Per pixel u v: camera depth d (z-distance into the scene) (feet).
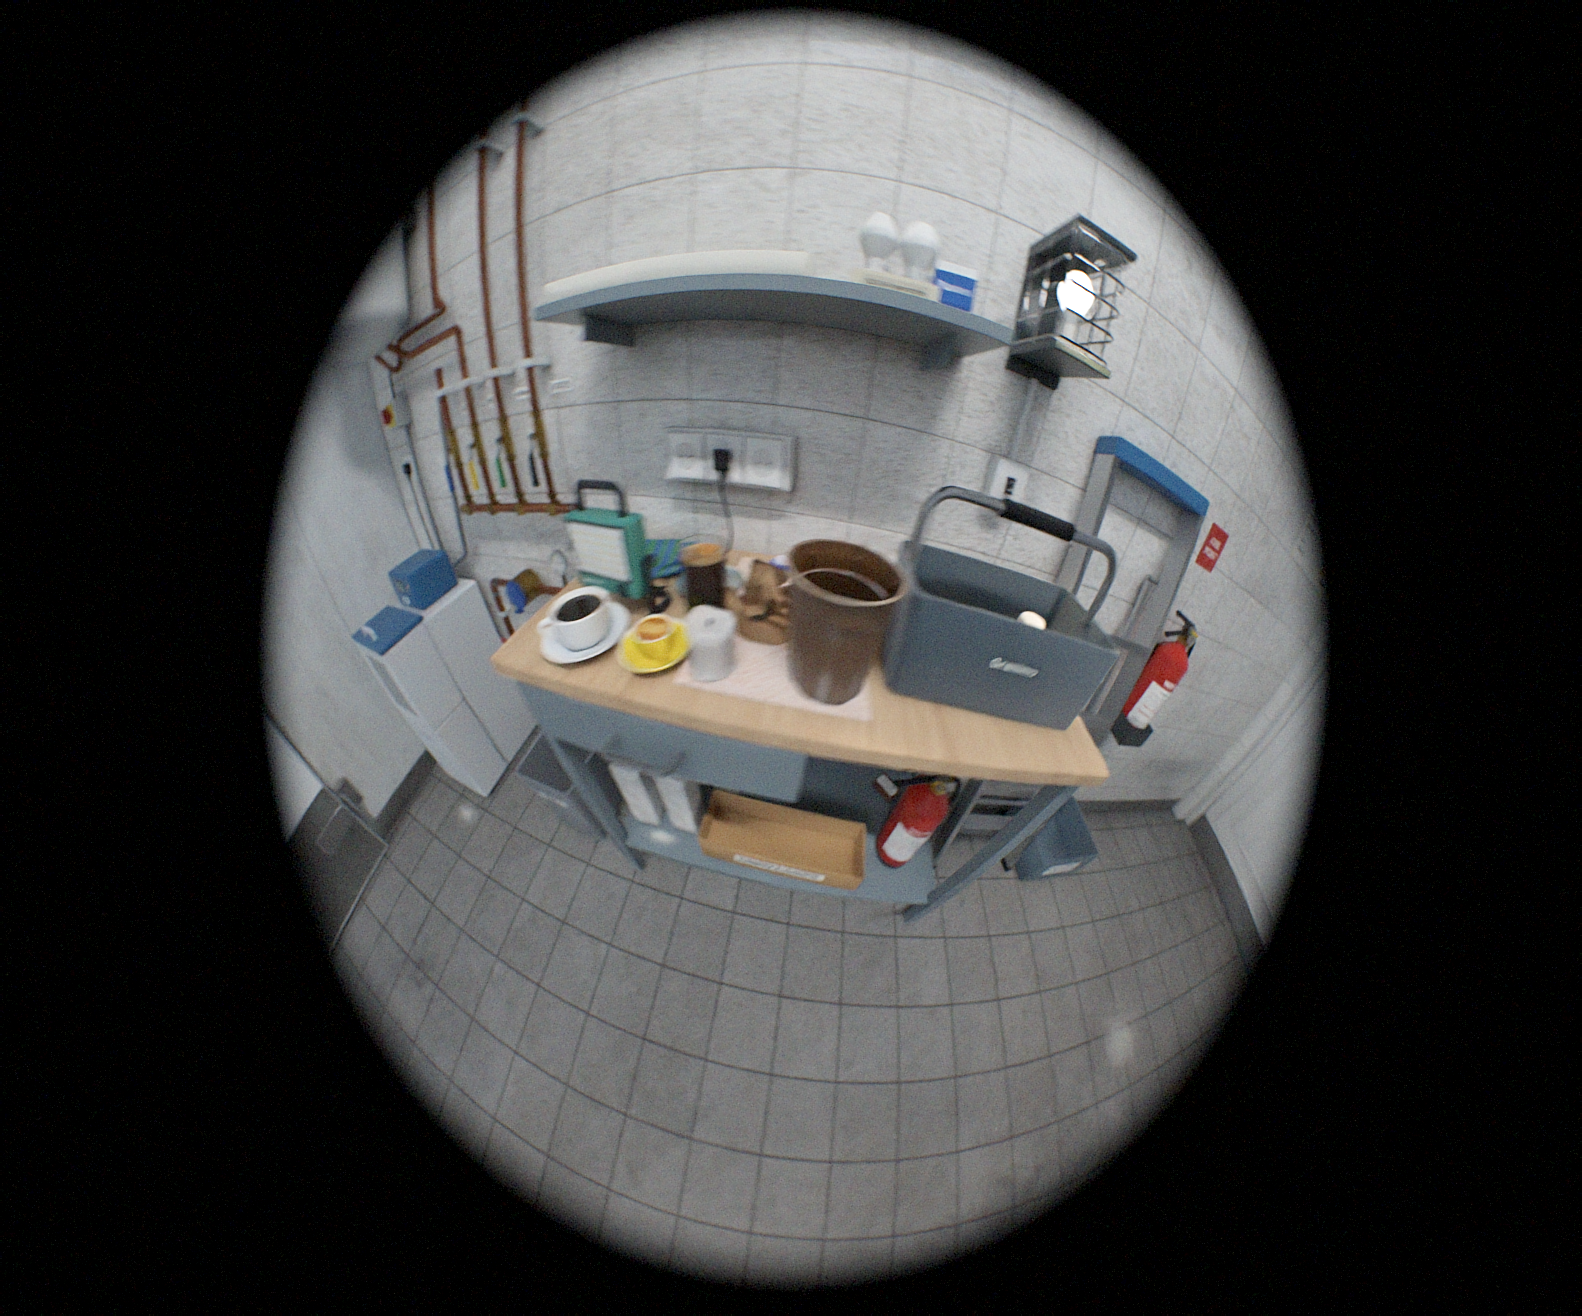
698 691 1.382
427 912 2.081
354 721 2.047
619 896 2.964
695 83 0.754
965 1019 2.341
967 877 2.162
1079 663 1.178
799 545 1.334
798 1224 1.067
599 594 1.538
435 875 2.399
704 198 1.209
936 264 1.209
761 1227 1.032
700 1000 2.408
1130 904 2.938
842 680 1.292
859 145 0.976
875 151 0.985
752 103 0.854
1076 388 1.480
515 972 2.103
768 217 1.273
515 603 2.707
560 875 2.952
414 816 2.747
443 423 1.851
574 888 2.897
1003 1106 1.656
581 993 2.192
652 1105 1.662
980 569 1.649
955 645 1.282
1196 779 3.496
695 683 1.408
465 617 2.852
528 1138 1.093
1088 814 4.099
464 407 1.915
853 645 1.171
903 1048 2.196
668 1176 1.247
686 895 3.117
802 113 0.887
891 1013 2.440
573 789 2.674
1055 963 2.613
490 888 2.583
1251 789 2.464
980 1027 2.262
